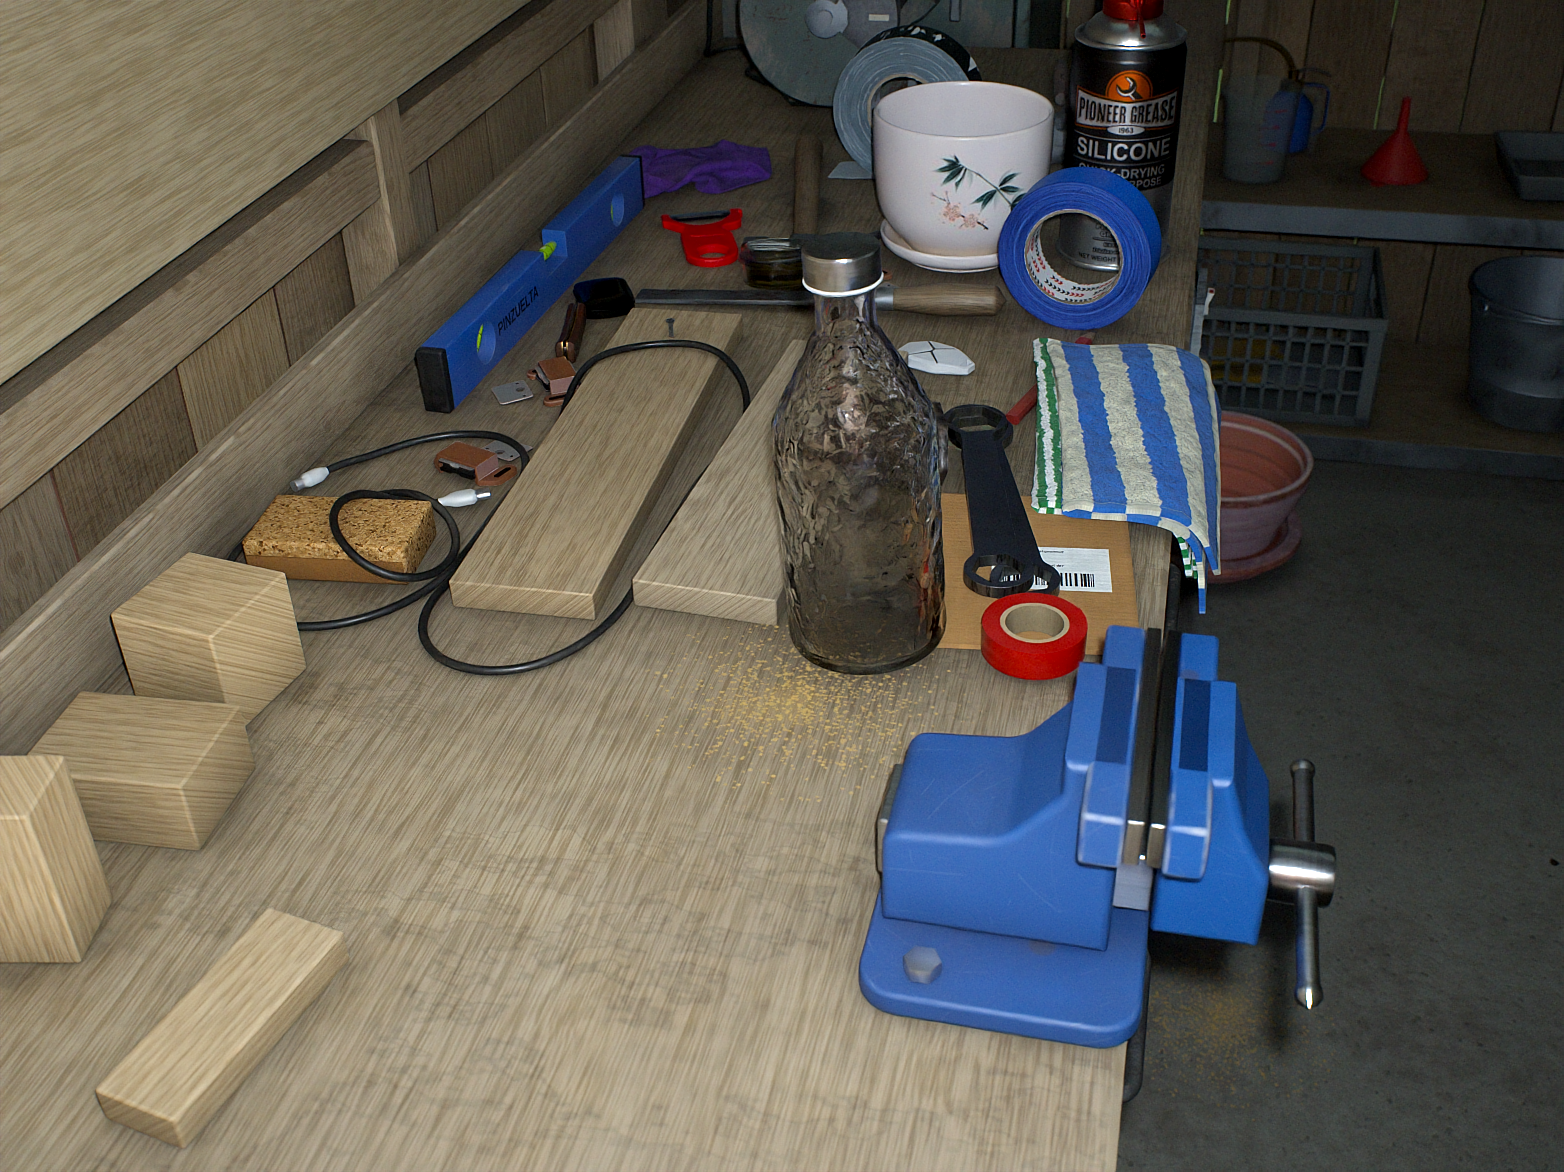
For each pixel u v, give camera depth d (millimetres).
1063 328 1369
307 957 776
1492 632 2511
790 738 932
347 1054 752
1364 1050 1857
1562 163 2712
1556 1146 1744
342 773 919
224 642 923
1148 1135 1771
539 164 1573
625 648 1010
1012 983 757
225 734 886
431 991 783
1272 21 2881
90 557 984
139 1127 716
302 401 1188
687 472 1188
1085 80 1391
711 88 1946
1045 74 1951
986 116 1518
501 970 792
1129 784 703
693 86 1954
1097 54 1373
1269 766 2268
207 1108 719
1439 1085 1814
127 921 828
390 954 803
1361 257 2972
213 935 818
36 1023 774
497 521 1101
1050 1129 707
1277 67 2921
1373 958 1971
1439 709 2360
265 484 1151
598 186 1534
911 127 1517
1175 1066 1847
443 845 867
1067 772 717
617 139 1779
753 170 1681
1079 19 2958
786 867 845
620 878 842
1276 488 2710
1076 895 753
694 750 926
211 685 933
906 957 761
